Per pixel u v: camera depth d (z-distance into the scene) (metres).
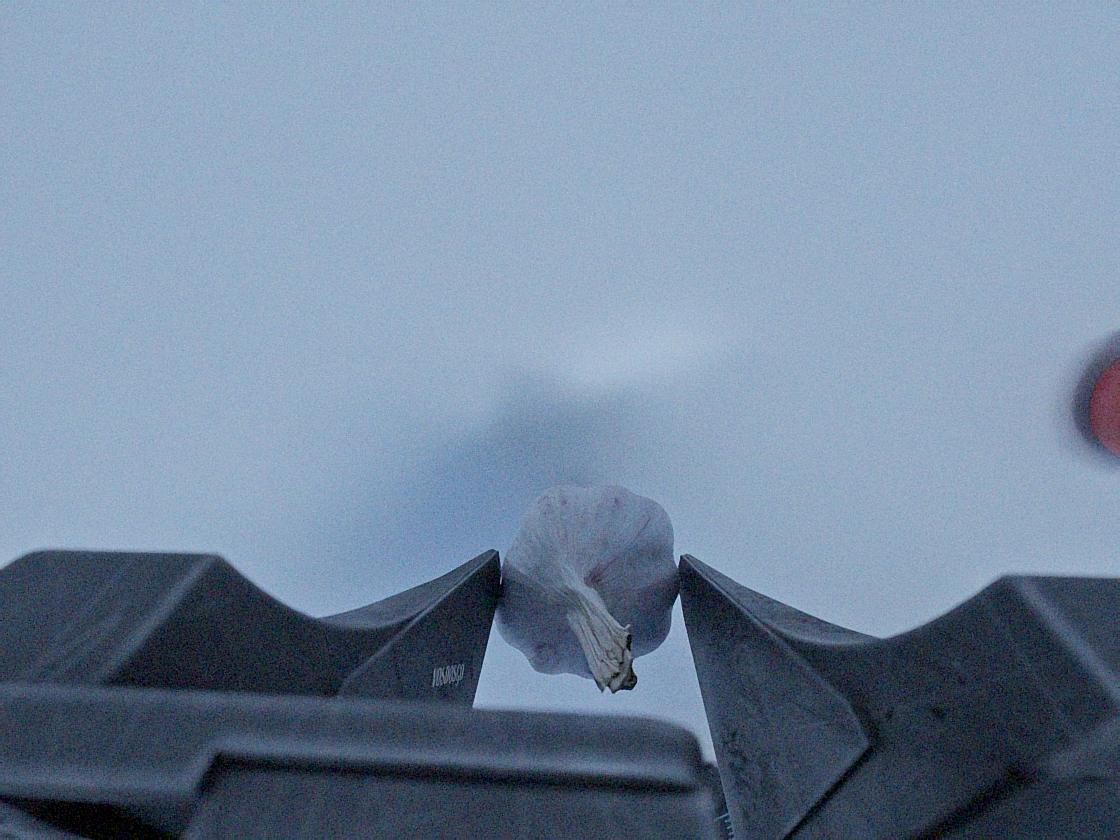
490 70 0.194
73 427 0.214
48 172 0.200
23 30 0.193
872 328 0.205
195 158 0.199
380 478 0.216
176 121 0.197
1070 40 0.191
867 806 0.055
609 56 0.193
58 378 0.211
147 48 0.194
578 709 0.229
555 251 0.202
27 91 0.196
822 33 0.191
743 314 0.205
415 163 0.198
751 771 0.088
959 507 0.215
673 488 0.215
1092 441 0.211
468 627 0.115
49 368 0.210
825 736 0.062
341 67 0.194
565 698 0.229
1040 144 0.196
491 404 0.211
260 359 0.209
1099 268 0.202
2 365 0.210
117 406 0.212
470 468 0.215
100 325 0.208
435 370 0.209
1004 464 0.212
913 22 0.190
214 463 0.215
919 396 0.209
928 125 0.195
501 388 0.210
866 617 0.222
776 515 0.216
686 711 0.229
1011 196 0.198
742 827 0.094
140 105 0.196
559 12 0.191
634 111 0.195
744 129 0.196
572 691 0.228
